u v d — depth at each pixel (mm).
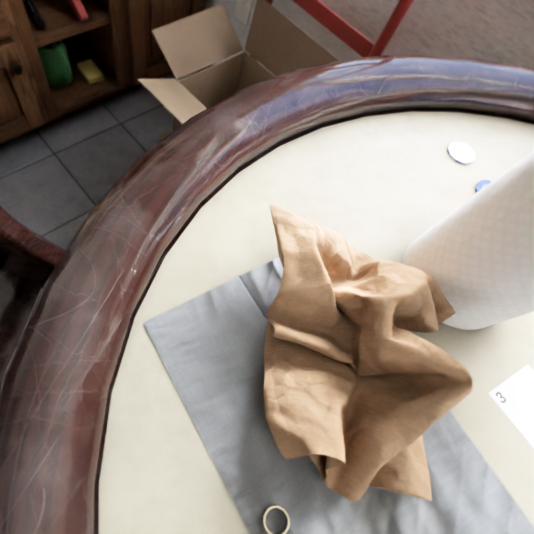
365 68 464
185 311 348
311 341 317
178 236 382
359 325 337
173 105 828
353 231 407
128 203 347
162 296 353
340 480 295
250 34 952
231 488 293
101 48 1336
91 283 311
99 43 1327
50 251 549
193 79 954
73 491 257
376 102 469
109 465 291
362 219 415
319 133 462
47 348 287
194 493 290
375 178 442
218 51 963
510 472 322
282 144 449
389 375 332
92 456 274
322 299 323
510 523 305
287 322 342
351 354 328
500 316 333
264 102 421
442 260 336
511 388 353
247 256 380
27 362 284
